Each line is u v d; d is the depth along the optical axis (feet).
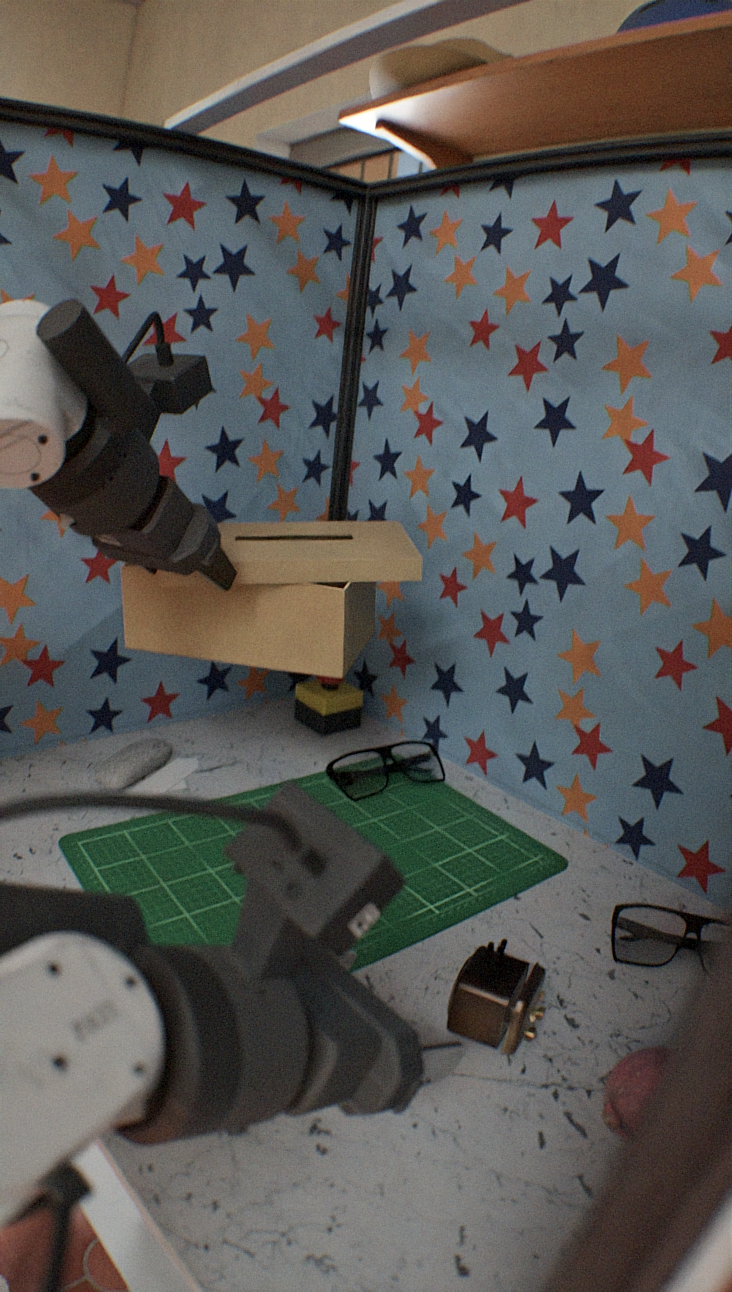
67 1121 0.615
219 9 6.464
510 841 2.623
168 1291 2.550
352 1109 1.132
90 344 1.376
